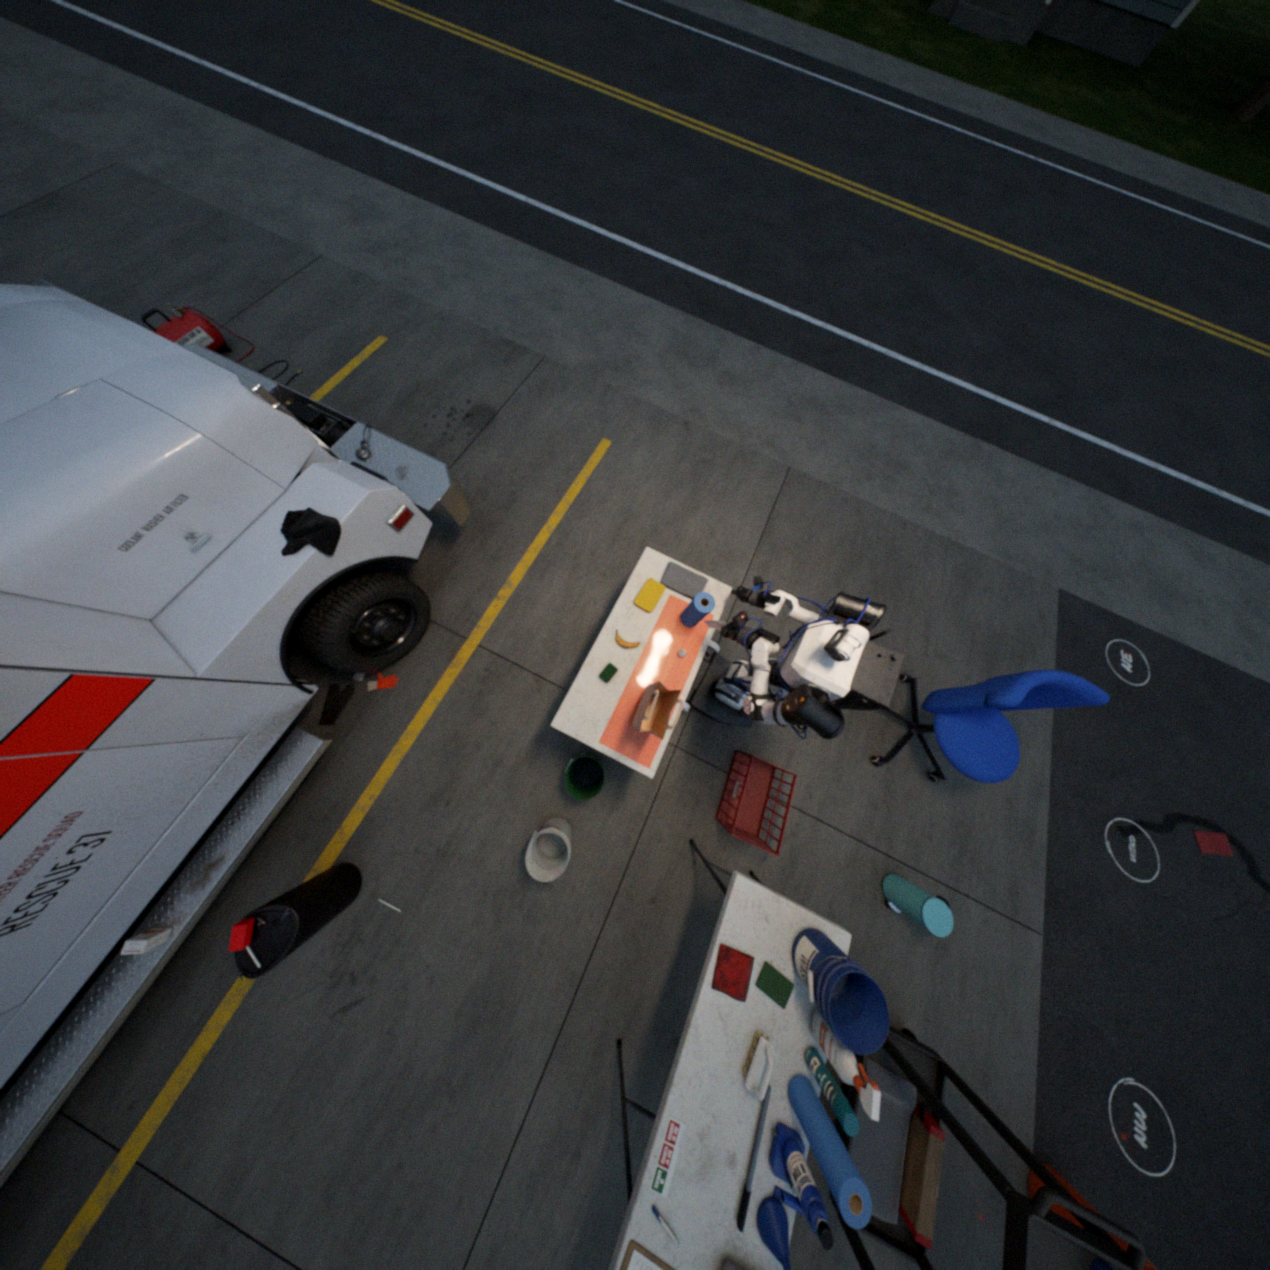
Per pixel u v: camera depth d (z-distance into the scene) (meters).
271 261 3.127
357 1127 1.523
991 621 2.638
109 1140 1.447
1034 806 2.231
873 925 1.943
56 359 1.037
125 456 0.983
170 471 1.055
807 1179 0.989
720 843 2.000
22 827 0.912
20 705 0.816
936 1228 1.591
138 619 1.133
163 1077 1.517
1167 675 2.632
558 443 2.786
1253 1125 1.818
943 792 2.206
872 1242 1.558
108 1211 1.390
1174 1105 1.814
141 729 1.054
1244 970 2.045
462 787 1.969
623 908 1.861
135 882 1.243
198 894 1.399
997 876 2.081
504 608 2.318
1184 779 2.383
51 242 2.957
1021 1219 1.034
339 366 2.826
